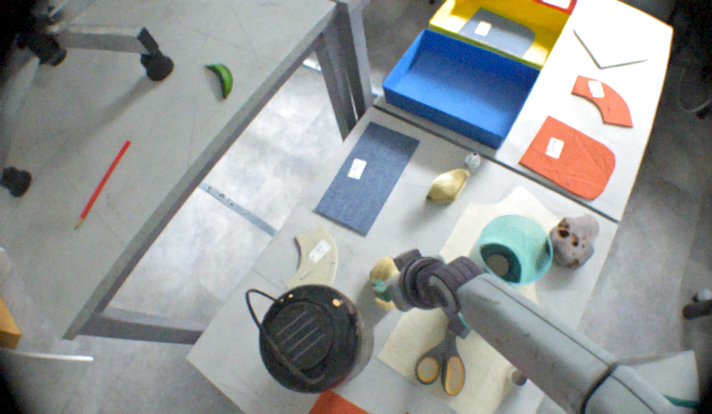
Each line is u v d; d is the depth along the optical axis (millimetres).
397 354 606
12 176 506
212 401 1310
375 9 2000
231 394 617
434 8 1941
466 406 559
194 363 647
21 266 481
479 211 682
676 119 1480
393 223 699
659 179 1387
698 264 1231
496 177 705
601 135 708
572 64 786
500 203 682
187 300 1482
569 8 854
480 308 294
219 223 1602
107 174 511
